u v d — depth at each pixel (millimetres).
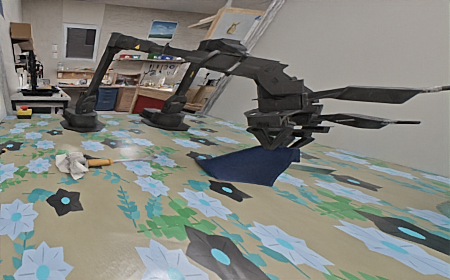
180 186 318
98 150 459
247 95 749
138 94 1783
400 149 426
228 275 176
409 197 306
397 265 191
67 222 234
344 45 503
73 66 3239
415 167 409
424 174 386
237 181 336
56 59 3116
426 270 187
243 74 283
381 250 208
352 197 302
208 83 1032
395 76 430
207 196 293
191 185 322
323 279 175
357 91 207
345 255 200
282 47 635
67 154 431
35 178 329
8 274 172
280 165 299
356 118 284
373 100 201
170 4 2627
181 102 685
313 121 343
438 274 183
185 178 344
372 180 356
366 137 471
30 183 314
